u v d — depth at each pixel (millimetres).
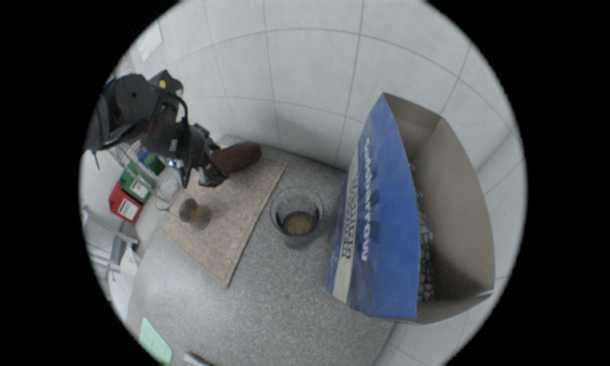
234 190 329
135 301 149
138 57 180
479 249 51
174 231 272
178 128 155
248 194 324
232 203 312
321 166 365
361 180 144
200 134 204
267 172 353
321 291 230
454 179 97
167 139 138
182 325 161
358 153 179
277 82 237
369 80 171
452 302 53
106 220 777
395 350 147
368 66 153
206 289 219
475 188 66
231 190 329
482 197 57
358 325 189
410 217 57
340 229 207
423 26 61
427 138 145
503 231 67
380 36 106
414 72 124
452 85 100
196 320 177
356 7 81
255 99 290
